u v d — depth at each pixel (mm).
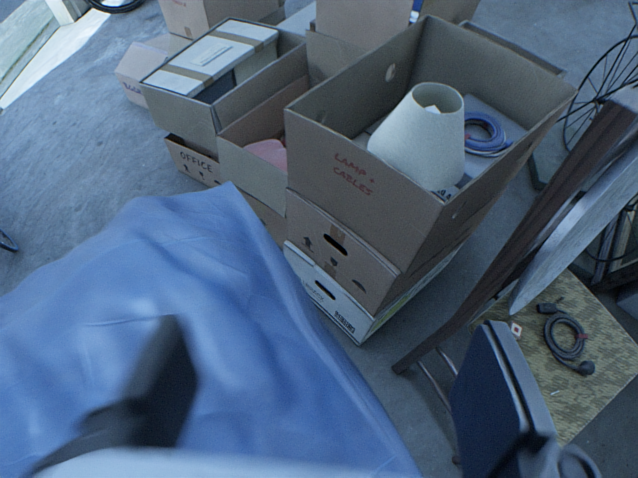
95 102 1348
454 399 75
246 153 706
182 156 1045
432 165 330
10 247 1343
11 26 1737
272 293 317
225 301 240
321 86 375
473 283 814
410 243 467
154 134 1225
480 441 59
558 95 213
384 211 456
